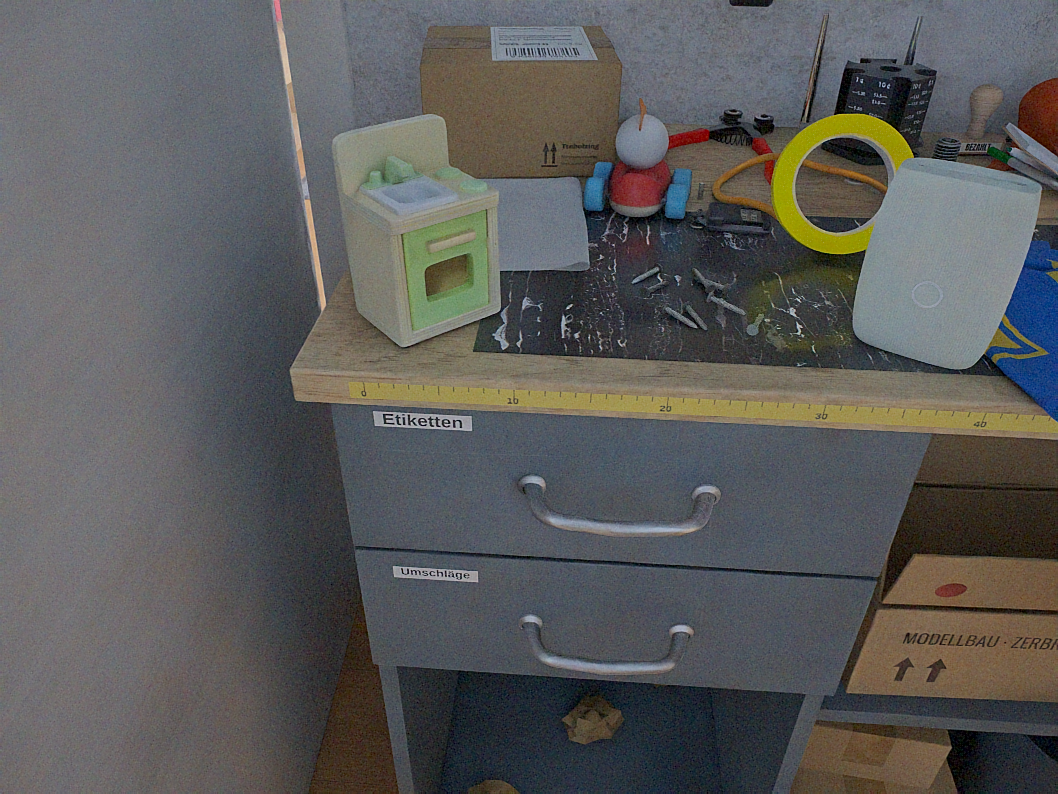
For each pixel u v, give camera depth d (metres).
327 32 0.943
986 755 1.000
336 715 1.286
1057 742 1.077
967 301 0.509
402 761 0.877
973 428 0.524
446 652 0.730
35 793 0.536
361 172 0.542
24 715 0.523
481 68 0.760
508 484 0.608
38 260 0.524
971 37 0.912
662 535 0.567
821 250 0.668
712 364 0.547
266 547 0.969
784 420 0.532
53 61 0.533
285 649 1.051
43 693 0.542
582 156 0.813
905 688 0.793
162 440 0.700
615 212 0.752
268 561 0.977
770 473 0.584
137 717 0.670
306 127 1.010
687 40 0.935
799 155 0.656
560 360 0.549
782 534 0.617
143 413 0.666
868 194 0.796
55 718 0.557
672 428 0.567
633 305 0.610
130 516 0.650
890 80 0.814
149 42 0.658
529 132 0.797
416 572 0.671
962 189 0.482
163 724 0.717
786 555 0.630
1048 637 0.740
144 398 0.667
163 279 0.693
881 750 0.952
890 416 0.523
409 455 0.599
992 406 0.514
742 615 0.673
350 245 0.563
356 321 0.589
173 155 0.705
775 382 0.530
